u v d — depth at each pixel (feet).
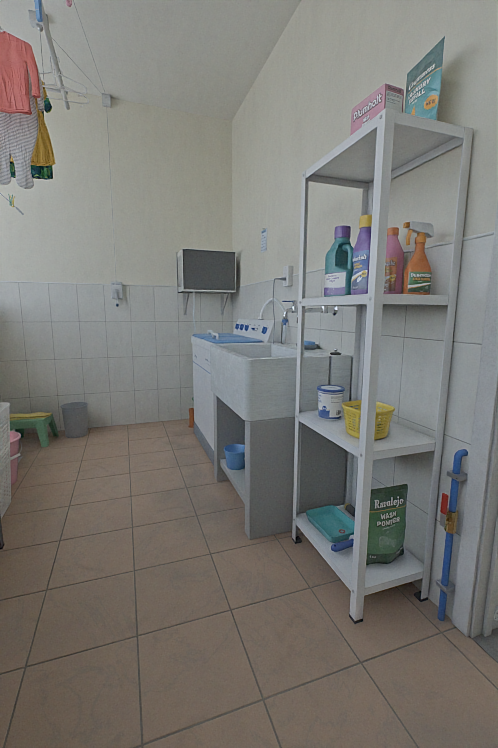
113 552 4.903
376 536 4.018
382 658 3.422
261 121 8.110
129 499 6.285
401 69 4.142
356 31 4.859
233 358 5.240
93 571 4.543
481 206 3.315
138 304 10.032
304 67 6.203
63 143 8.876
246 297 9.664
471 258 3.428
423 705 3.014
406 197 4.166
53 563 4.691
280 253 7.501
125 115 9.224
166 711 2.958
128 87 8.630
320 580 4.412
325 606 4.023
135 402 10.419
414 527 4.296
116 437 9.363
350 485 5.394
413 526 4.310
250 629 3.726
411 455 4.284
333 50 5.378
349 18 4.986
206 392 7.883
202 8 6.369
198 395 8.780
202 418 8.450
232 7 6.344
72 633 3.668
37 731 2.812
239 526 5.512
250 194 9.006
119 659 3.397
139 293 9.995
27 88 5.150
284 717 2.919
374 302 3.255
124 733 2.802
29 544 5.060
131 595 4.163
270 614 3.912
